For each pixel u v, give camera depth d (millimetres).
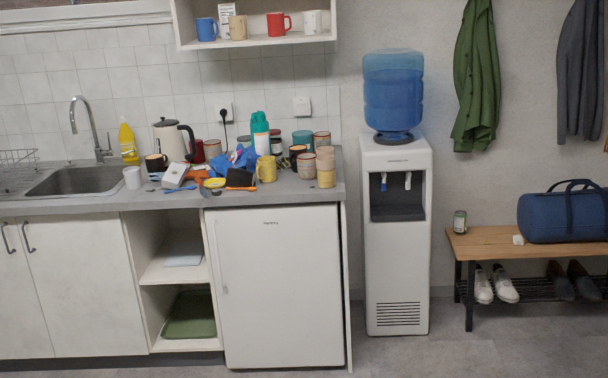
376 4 2420
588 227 2442
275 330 2391
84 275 2339
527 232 2536
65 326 2446
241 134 2666
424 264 2508
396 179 2468
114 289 2361
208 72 2555
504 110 2582
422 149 2307
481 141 2589
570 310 2793
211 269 2328
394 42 2480
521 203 2588
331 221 2178
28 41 2529
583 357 2462
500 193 2744
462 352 2547
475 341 2615
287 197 2121
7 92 2626
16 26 2649
